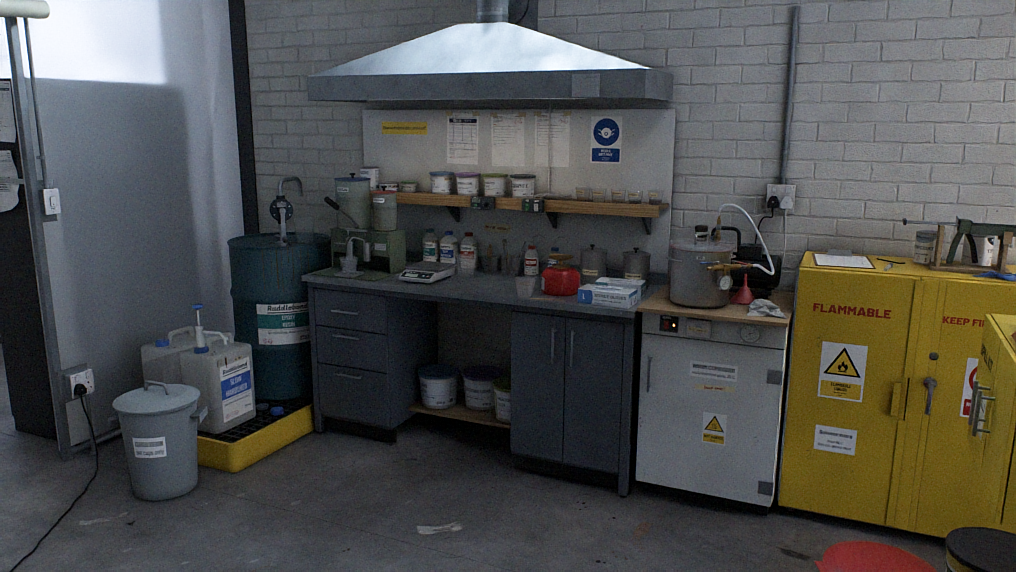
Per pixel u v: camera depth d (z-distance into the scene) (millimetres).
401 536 3205
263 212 4884
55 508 3421
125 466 3838
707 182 3686
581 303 3446
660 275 3830
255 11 4607
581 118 3856
